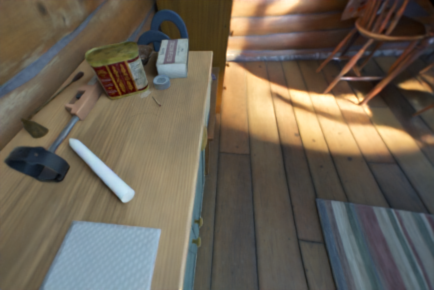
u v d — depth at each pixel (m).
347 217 1.014
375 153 1.239
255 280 0.889
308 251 0.941
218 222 1.058
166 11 0.558
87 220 0.232
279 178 1.188
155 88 0.385
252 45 1.884
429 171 1.142
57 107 0.373
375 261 0.898
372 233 0.965
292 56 1.925
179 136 0.302
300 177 1.180
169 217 0.227
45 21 0.388
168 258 0.201
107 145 0.303
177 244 0.208
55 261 0.205
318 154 1.269
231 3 0.916
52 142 0.317
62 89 0.377
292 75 1.808
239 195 1.142
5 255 0.217
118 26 0.652
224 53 1.127
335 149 1.280
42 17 0.381
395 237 0.950
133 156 0.286
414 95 1.509
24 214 0.244
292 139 1.359
